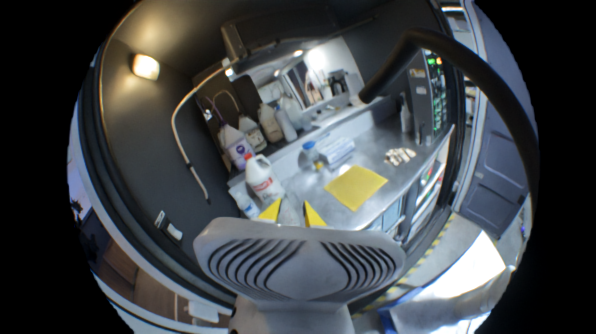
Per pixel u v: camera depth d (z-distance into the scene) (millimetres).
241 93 1007
